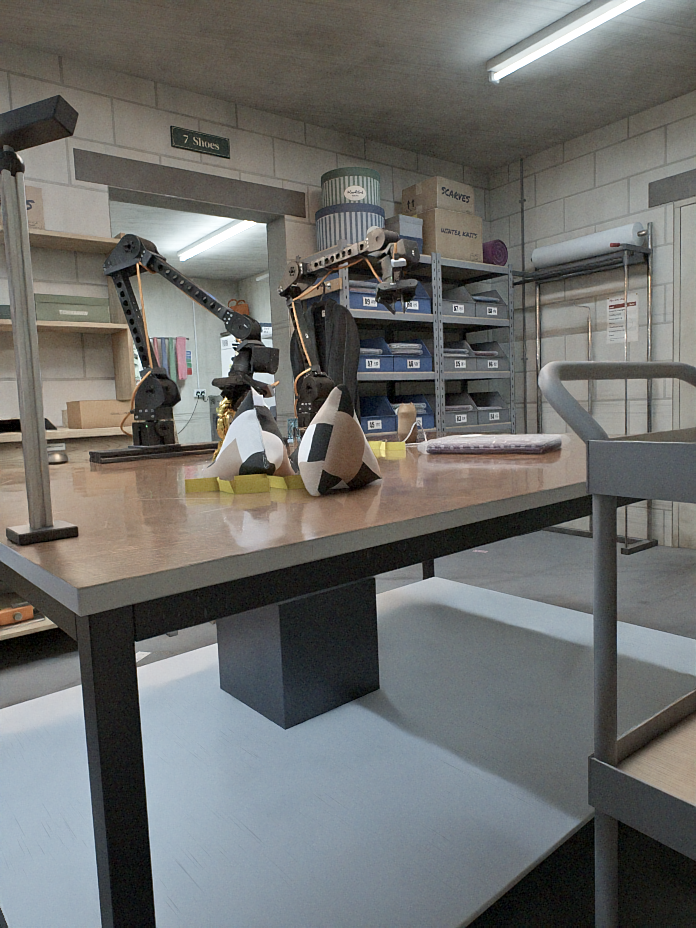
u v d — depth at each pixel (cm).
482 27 285.9
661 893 122.4
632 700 151.3
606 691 70.7
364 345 384.8
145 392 176.3
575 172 417.0
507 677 166.5
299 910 92.8
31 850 108.0
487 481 100.9
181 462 161.5
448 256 392.1
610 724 71.0
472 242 404.2
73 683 229.0
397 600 234.3
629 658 175.1
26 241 67.2
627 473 66.0
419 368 379.0
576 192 417.7
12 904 96.2
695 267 363.4
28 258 67.4
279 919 91.3
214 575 56.7
